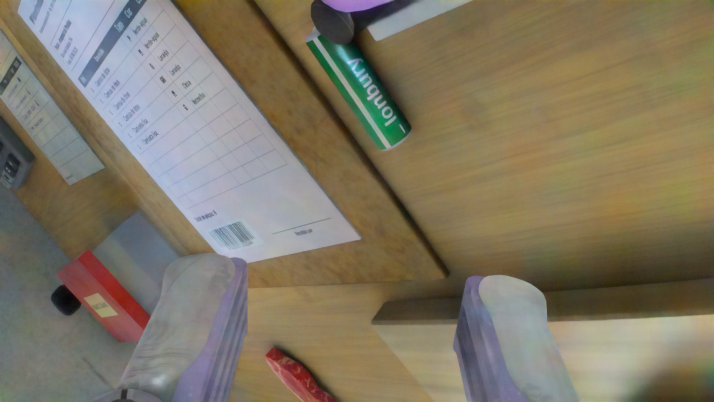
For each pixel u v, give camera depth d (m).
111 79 0.350
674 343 0.203
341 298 0.367
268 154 0.302
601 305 0.222
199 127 0.325
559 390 0.086
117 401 0.076
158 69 0.312
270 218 0.343
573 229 0.224
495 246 0.256
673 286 0.205
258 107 0.284
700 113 0.165
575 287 0.243
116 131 0.391
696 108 0.165
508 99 0.205
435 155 0.243
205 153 0.339
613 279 0.228
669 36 0.157
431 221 0.271
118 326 0.495
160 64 0.308
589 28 0.170
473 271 0.276
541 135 0.206
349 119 0.259
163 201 0.421
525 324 0.098
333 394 0.482
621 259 0.219
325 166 0.283
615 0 0.160
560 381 0.088
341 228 0.307
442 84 0.217
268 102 0.277
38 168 0.569
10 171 0.572
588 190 0.208
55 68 0.391
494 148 0.222
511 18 0.184
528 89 0.197
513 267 0.258
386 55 0.224
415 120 0.237
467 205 0.250
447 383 0.319
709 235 0.188
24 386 0.757
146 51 0.308
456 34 0.200
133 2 0.286
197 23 0.270
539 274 0.251
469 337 0.105
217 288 0.100
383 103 0.227
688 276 0.204
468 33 0.197
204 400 0.082
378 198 0.275
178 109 0.326
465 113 0.220
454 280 0.289
